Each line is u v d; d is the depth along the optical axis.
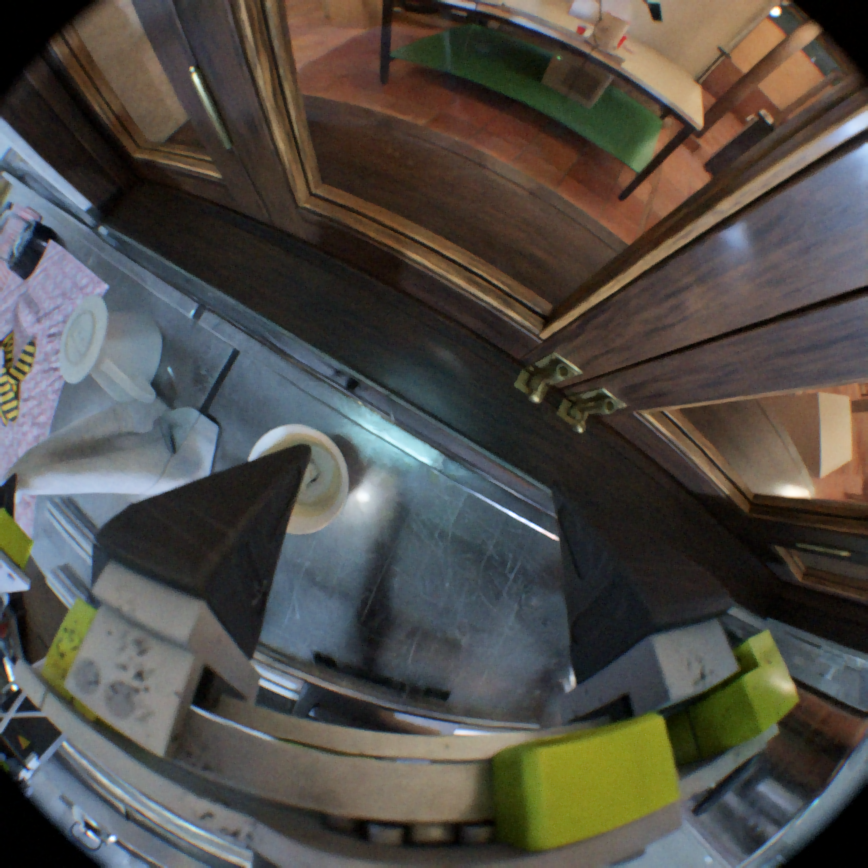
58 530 0.268
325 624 0.333
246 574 0.055
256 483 0.066
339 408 0.250
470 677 0.353
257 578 0.060
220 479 0.063
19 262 0.199
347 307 0.293
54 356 0.276
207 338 0.327
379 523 0.348
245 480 0.066
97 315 0.211
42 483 0.123
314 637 0.330
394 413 0.466
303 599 0.332
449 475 0.259
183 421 0.318
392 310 0.298
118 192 0.234
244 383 0.333
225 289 0.276
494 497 0.263
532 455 0.311
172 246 0.266
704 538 0.342
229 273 0.277
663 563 0.060
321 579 0.336
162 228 0.263
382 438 0.254
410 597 0.348
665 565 0.059
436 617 0.351
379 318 0.296
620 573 0.058
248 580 0.055
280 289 0.284
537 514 0.268
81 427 0.179
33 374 0.264
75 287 0.284
